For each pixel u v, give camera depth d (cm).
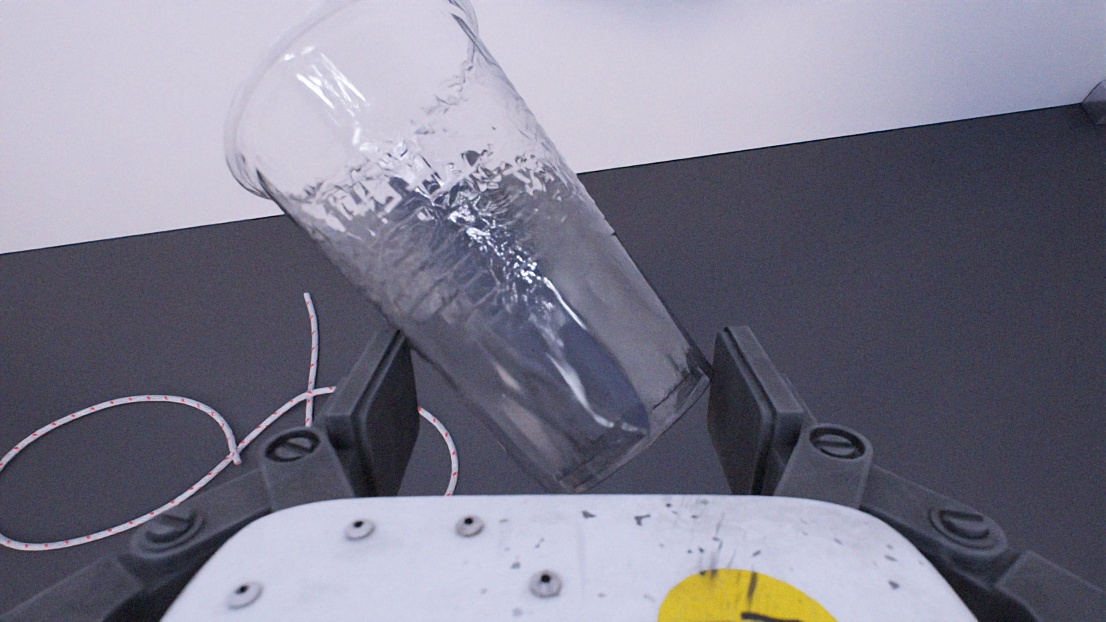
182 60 40.6
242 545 7.9
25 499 44.3
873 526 8.0
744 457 12.6
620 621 6.4
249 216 55.1
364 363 13.1
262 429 45.0
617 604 6.6
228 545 7.9
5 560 42.3
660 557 7.3
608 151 52.6
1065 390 41.6
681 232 50.6
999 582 8.9
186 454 44.9
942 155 52.1
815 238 49.2
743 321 46.2
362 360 13.2
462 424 44.2
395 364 13.7
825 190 51.4
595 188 53.7
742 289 47.5
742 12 42.0
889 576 7.2
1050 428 40.5
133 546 9.5
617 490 41.0
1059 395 41.5
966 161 51.6
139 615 9.0
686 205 51.9
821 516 8.2
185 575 9.5
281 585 7.1
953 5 43.3
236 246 54.0
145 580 9.3
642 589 6.8
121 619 8.8
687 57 44.8
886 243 48.4
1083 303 44.5
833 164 52.7
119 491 44.0
